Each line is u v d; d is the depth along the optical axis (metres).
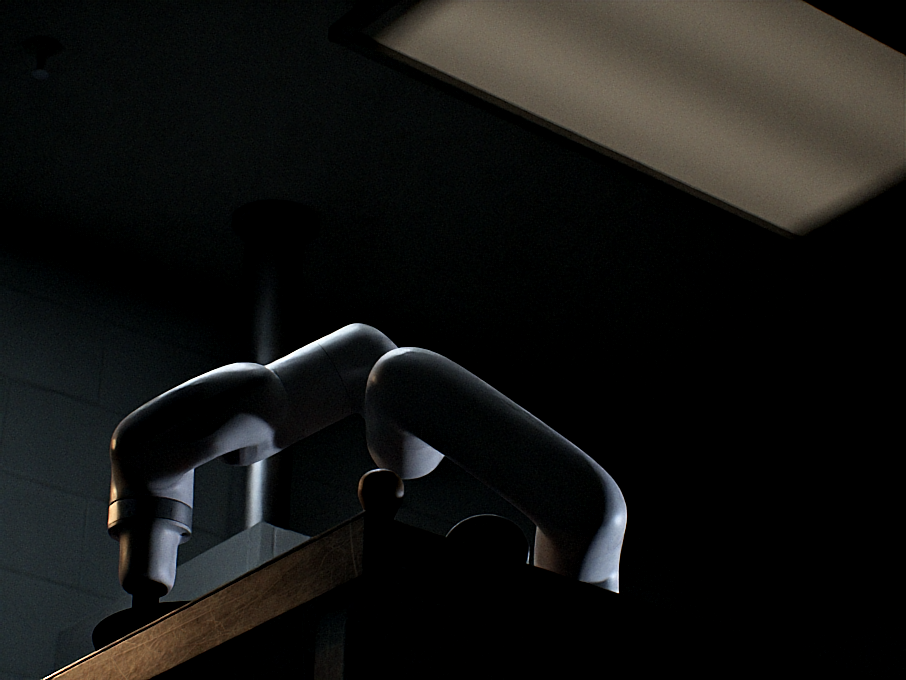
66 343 4.914
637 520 5.791
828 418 5.718
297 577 1.553
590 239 4.992
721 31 4.317
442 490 5.423
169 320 5.107
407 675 1.695
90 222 4.965
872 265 5.068
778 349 5.411
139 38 4.379
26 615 4.615
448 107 4.563
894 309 5.237
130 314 5.047
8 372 4.798
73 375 4.896
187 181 4.816
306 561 1.550
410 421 2.148
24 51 4.422
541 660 1.664
